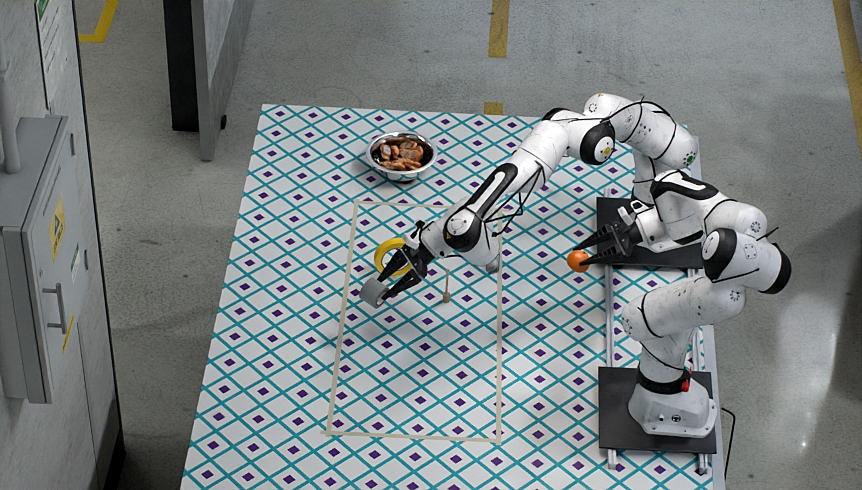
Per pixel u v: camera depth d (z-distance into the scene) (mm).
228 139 7034
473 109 7204
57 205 4321
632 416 4907
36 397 4371
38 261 4174
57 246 4343
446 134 5870
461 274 5368
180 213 6698
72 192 4466
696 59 7491
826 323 6316
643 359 4801
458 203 4986
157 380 6052
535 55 7489
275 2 7750
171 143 7010
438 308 5256
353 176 5701
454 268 5387
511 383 5035
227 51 7108
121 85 7288
